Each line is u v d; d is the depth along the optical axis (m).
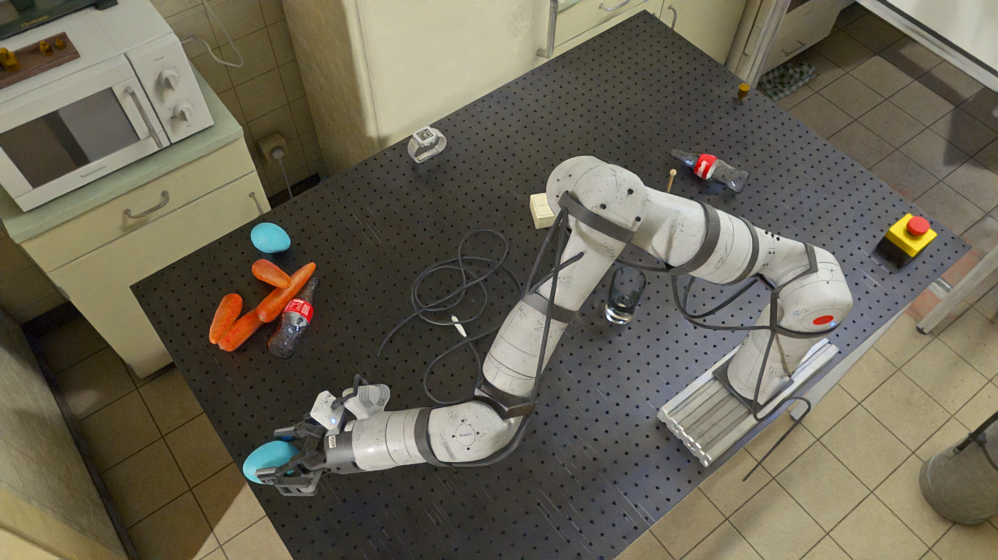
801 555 2.087
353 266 1.505
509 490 1.258
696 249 0.935
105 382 2.363
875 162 2.894
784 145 1.694
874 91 3.110
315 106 2.333
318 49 2.011
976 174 2.863
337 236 1.546
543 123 1.728
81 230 1.760
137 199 1.798
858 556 2.087
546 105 1.760
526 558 1.198
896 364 2.415
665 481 1.268
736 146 1.692
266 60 2.250
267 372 1.375
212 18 2.044
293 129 2.510
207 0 1.992
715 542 2.105
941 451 2.202
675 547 2.097
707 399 1.308
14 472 1.573
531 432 1.314
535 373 0.890
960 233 2.708
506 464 1.282
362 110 1.968
